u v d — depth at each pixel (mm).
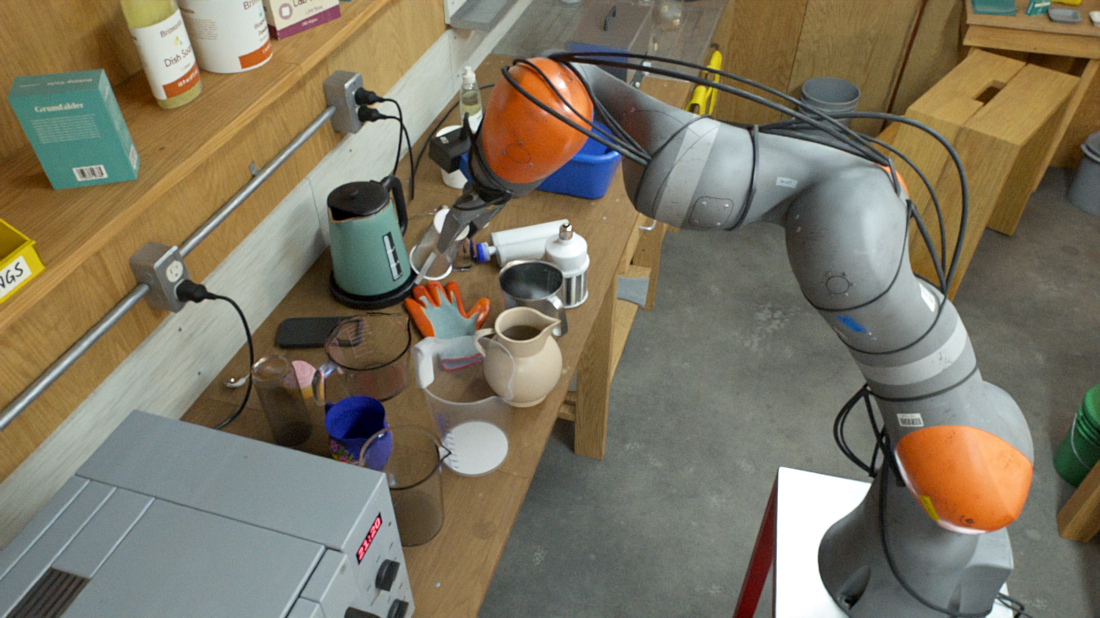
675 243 3305
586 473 2468
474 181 1100
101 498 935
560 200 1962
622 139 963
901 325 975
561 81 959
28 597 852
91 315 1232
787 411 2655
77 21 1105
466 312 1667
